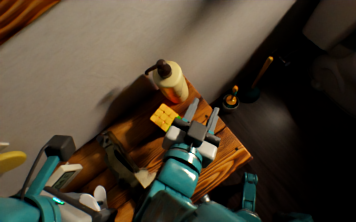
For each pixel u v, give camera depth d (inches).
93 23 11.11
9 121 13.18
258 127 47.88
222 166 19.58
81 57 12.54
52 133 17.37
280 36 37.52
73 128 18.83
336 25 28.97
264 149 46.39
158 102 22.52
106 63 14.38
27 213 6.62
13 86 11.24
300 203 42.43
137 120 22.42
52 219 7.62
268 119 47.94
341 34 29.40
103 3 10.51
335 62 39.00
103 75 15.25
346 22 27.41
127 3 11.41
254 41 30.61
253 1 20.25
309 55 50.10
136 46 14.88
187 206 5.01
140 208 9.90
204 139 13.57
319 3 29.28
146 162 21.04
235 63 33.86
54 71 12.14
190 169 11.79
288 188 43.53
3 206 6.58
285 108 47.89
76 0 9.55
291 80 49.32
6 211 6.36
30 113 13.77
